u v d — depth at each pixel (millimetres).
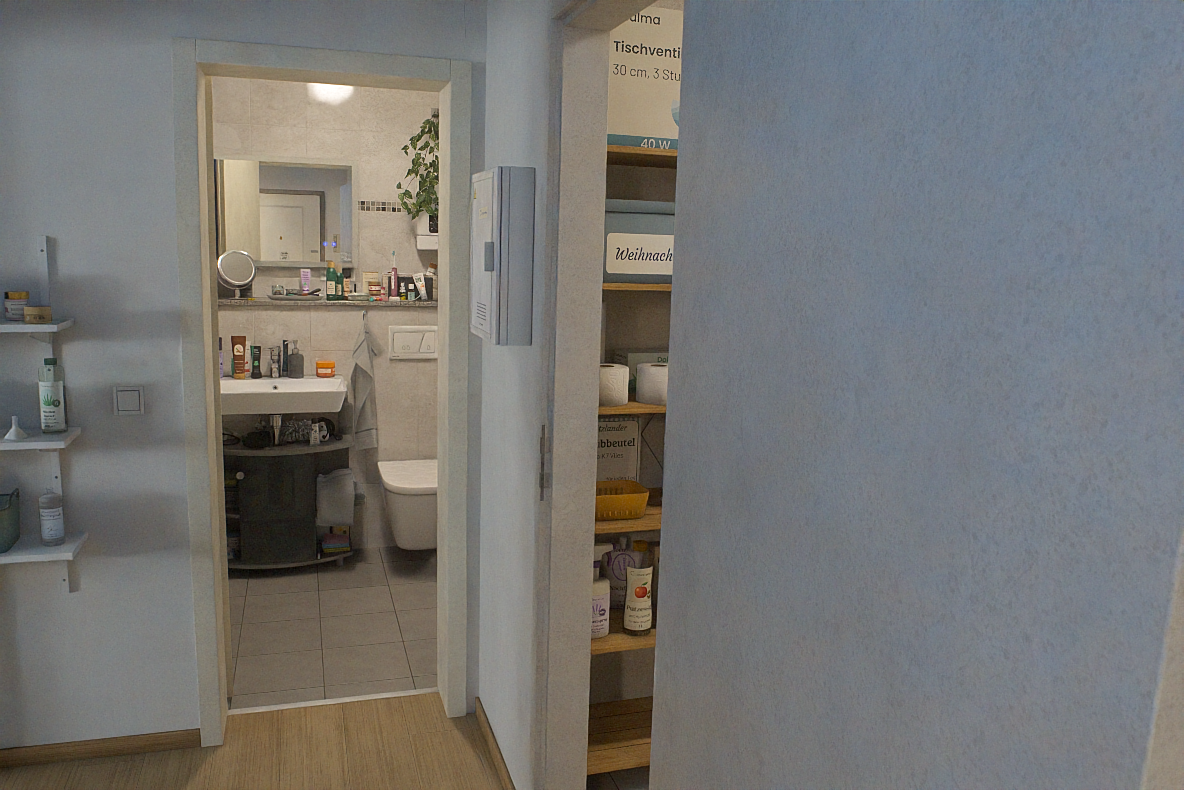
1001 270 511
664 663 1221
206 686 2692
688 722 1111
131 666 2631
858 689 678
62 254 2403
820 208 745
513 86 2335
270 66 2473
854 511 686
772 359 848
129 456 2538
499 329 2168
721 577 990
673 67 2341
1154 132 400
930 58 581
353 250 4499
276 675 3192
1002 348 510
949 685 560
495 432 2636
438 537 3045
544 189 1996
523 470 2310
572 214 1993
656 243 2344
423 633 3586
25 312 2251
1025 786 487
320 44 2517
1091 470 440
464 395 2793
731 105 957
